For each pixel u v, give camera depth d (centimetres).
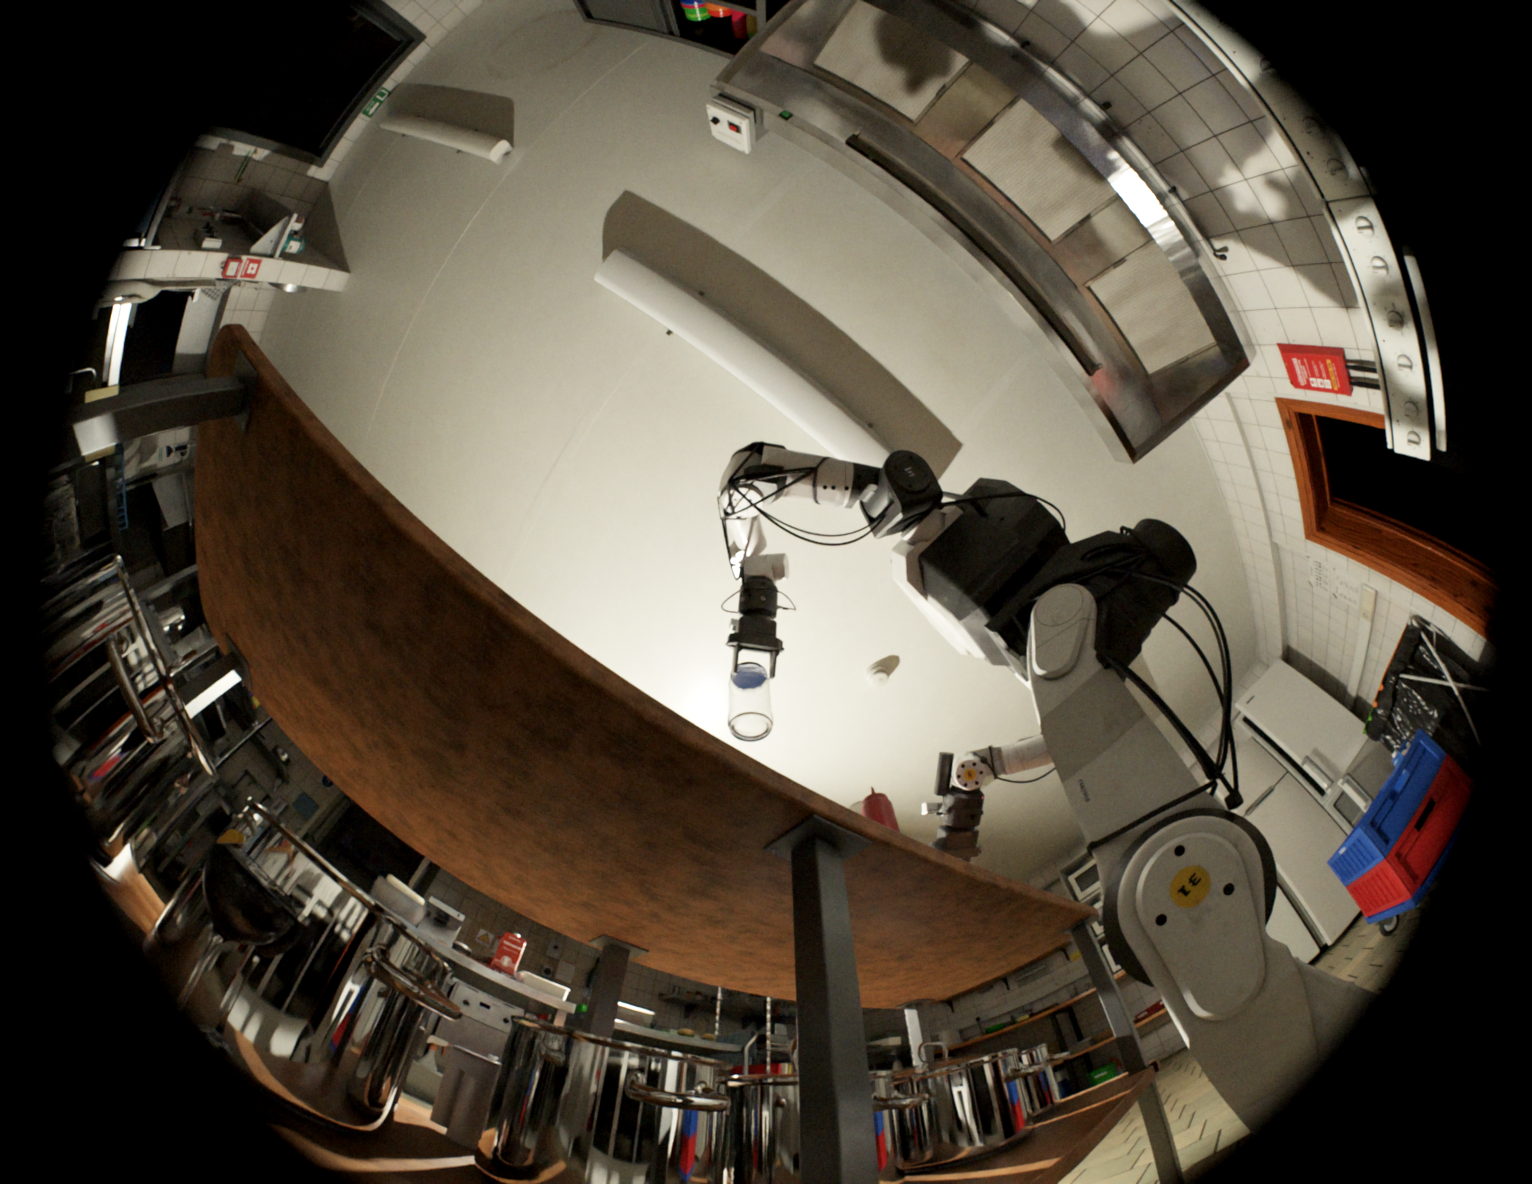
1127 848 21.8
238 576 28.0
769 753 211.2
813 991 23.7
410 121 63.6
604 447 152.6
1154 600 37.4
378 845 306.0
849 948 27.8
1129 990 137.3
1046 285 106.2
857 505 161.5
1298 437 73.5
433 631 30.1
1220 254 52.2
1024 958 65.8
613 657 189.3
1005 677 193.4
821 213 116.2
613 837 39.9
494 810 39.6
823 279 127.6
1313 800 84.3
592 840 40.4
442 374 136.2
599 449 152.9
